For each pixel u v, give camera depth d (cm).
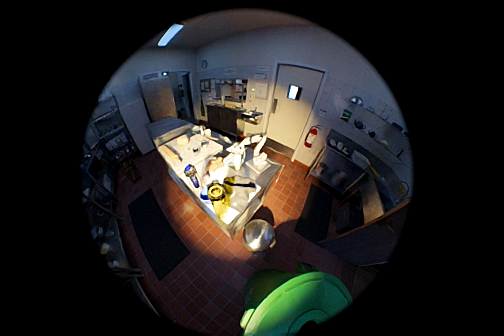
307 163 223.1
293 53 104.6
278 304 27.3
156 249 90.5
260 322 20.7
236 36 120.7
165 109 193.6
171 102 195.4
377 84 56.4
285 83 154.4
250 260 103.0
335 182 167.4
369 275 64.1
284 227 135.6
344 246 84.2
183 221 126.2
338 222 134.2
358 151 130.7
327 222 140.0
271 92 177.2
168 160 78.5
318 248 112.0
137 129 167.9
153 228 108.2
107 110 106.1
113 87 90.9
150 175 172.8
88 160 65.3
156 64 138.6
